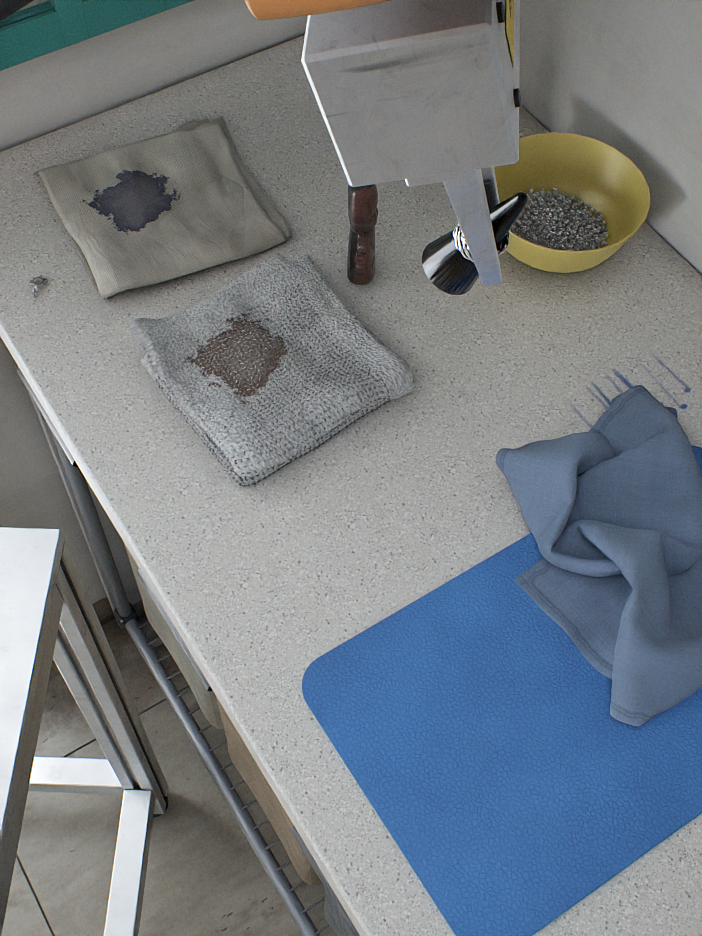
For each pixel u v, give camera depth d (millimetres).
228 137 954
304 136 958
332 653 698
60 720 1602
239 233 877
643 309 859
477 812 647
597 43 864
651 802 652
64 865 1494
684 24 777
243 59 1011
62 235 890
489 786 655
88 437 786
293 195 919
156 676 1530
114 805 1538
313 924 1364
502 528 753
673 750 669
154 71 976
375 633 706
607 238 876
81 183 911
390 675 691
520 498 752
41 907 1466
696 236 867
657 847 641
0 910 791
